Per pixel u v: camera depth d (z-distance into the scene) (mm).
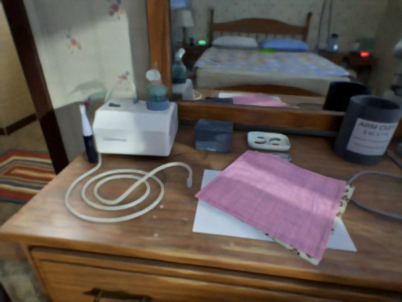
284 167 565
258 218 424
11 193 1636
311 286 371
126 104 594
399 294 366
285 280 377
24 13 660
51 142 852
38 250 408
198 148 621
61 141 852
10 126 2359
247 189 492
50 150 869
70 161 902
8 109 2334
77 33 680
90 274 408
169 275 395
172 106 598
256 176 532
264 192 486
